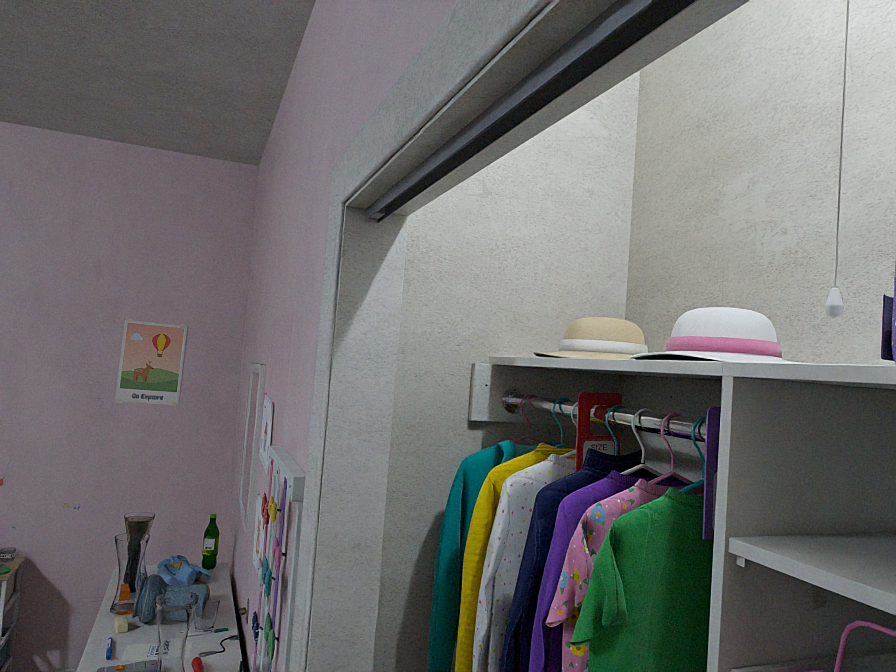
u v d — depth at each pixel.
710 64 1.408
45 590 3.205
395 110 0.876
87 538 3.275
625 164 1.622
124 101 2.796
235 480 3.184
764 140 1.251
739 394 0.805
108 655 1.918
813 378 0.697
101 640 2.042
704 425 0.903
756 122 1.274
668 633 0.875
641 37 0.500
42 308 3.224
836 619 0.858
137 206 3.389
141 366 3.379
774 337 0.999
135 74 2.509
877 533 0.877
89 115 3.002
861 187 1.056
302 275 1.654
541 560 1.022
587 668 0.899
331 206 1.263
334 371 1.190
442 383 1.432
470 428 1.454
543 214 1.533
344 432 1.195
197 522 3.465
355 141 1.089
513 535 1.141
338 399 1.192
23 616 3.169
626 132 1.625
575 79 0.588
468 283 1.460
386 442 1.223
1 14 2.117
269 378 2.161
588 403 1.150
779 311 1.184
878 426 0.894
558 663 0.955
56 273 3.249
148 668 1.821
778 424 0.827
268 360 2.241
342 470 1.192
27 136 3.215
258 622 1.589
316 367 1.249
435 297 1.430
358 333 1.208
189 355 3.467
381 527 1.217
